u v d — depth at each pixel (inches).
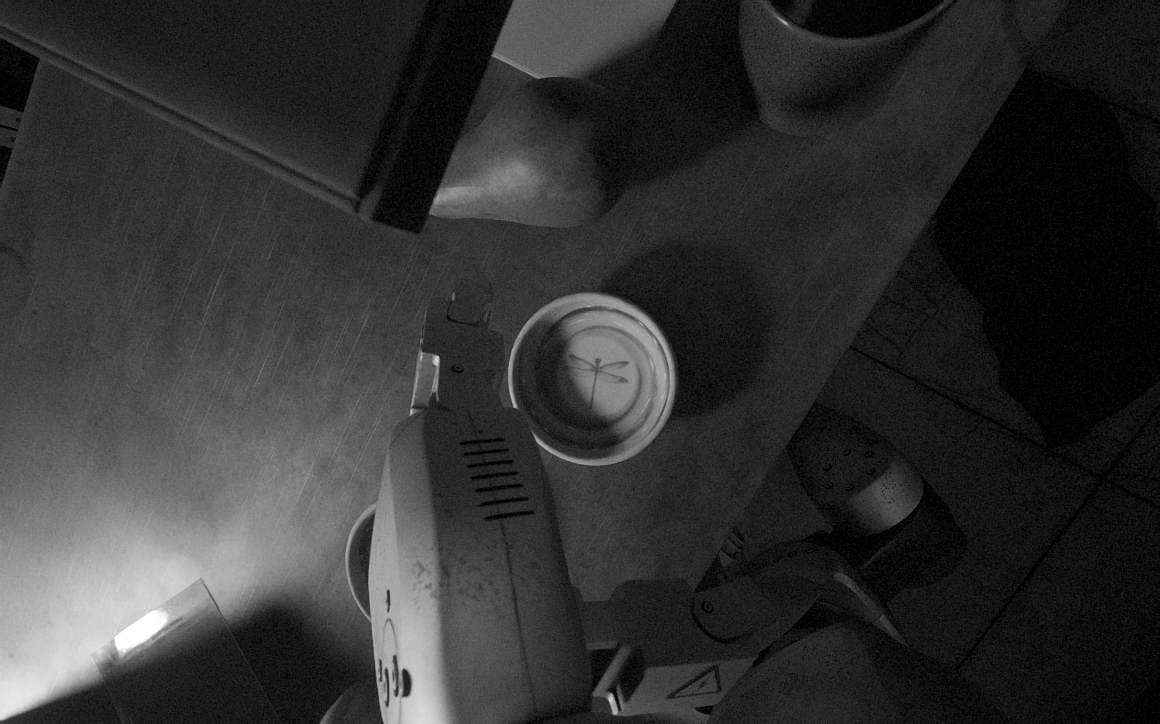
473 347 6.79
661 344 11.13
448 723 3.99
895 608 44.11
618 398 11.97
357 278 13.75
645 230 11.92
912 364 42.62
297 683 15.06
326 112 2.77
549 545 4.88
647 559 12.40
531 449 5.54
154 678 16.35
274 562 14.97
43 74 15.82
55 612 17.20
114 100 15.25
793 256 11.22
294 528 14.73
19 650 17.72
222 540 15.37
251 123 2.88
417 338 13.45
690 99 11.51
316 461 14.42
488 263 12.86
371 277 13.65
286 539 14.82
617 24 11.63
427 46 2.70
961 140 10.36
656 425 11.23
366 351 13.82
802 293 11.23
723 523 11.93
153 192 15.13
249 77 2.87
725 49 11.27
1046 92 39.46
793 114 10.01
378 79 2.69
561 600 4.70
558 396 12.29
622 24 11.60
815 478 20.62
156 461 15.76
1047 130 39.60
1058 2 9.85
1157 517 39.41
